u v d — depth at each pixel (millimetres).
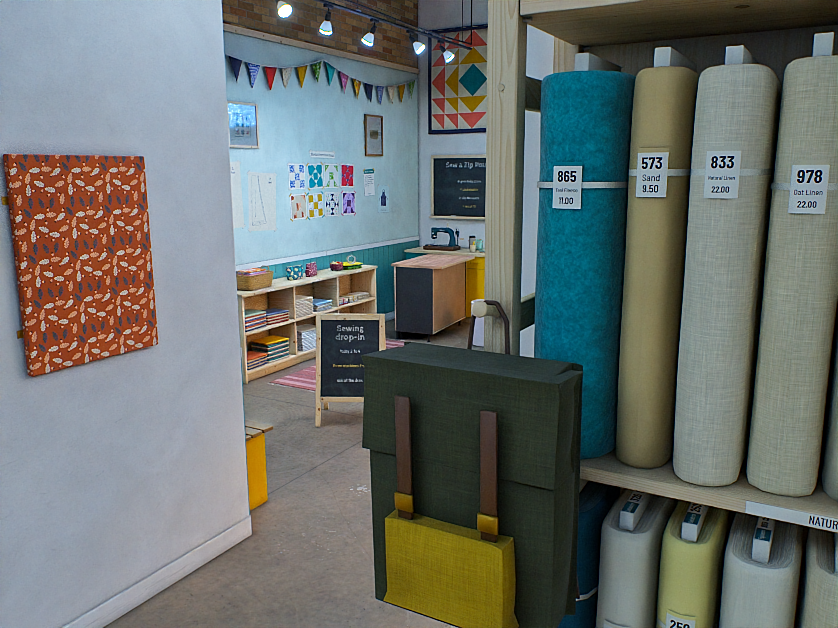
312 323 7587
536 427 879
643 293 955
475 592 933
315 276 7167
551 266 1001
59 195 2588
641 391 979
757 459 932
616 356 1036
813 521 873
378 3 8141
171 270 3104
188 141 3121
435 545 952
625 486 985
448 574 947
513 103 971
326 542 3618
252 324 6358
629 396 991
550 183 981
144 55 2886
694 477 947
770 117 881
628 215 964
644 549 1016
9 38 2417
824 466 933
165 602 3122
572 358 1006
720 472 937
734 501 916
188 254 3179
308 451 4790
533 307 1136
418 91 9071
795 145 846
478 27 8504
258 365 6487
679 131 913
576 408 936
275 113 6831
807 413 889
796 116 840
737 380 914
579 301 989
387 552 992
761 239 930
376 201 8476
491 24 968
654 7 904
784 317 881
